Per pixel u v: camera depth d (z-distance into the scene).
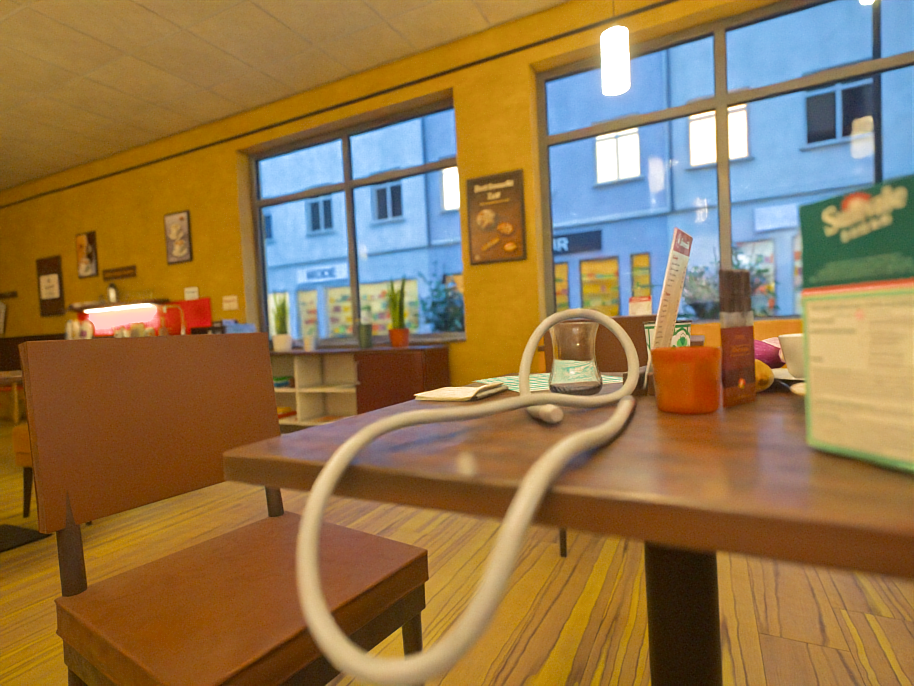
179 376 0.966
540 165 3.729
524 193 3.628
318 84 4.375
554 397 0.536
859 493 0.273
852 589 1.528
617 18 3.287
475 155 3.784
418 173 4.215
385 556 0.863
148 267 5.592
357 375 3.910
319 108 4.421
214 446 1.000
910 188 0.292
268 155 4.935
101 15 3.359
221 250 5.064
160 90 4.362
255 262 5.077
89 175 5.989
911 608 1.423
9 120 4.821
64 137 5.249
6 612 1.659
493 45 3.679
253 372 1.092
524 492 0.294
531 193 3.605
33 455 0.800
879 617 1.387
